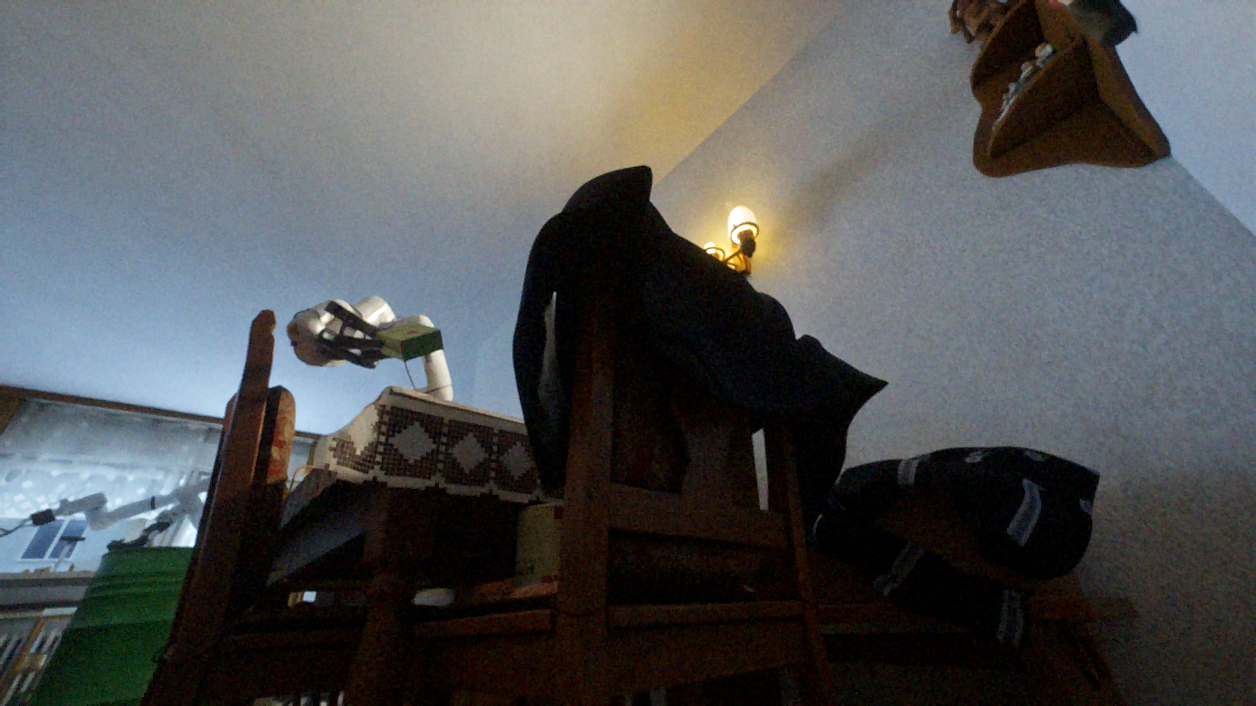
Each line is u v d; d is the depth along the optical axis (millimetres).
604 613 484
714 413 742
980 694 1049
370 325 1101
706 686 1114
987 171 1319
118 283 3124
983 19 1361
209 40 1924
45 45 1944
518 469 775
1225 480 897
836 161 1732
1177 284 1009
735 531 693
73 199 2558
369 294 3326
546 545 723
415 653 704
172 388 4372
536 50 1986
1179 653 883
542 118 2248
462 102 2162
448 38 1933
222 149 2323
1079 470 880
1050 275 1161
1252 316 931
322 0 1814
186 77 2041
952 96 1475
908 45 1647
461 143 2341
